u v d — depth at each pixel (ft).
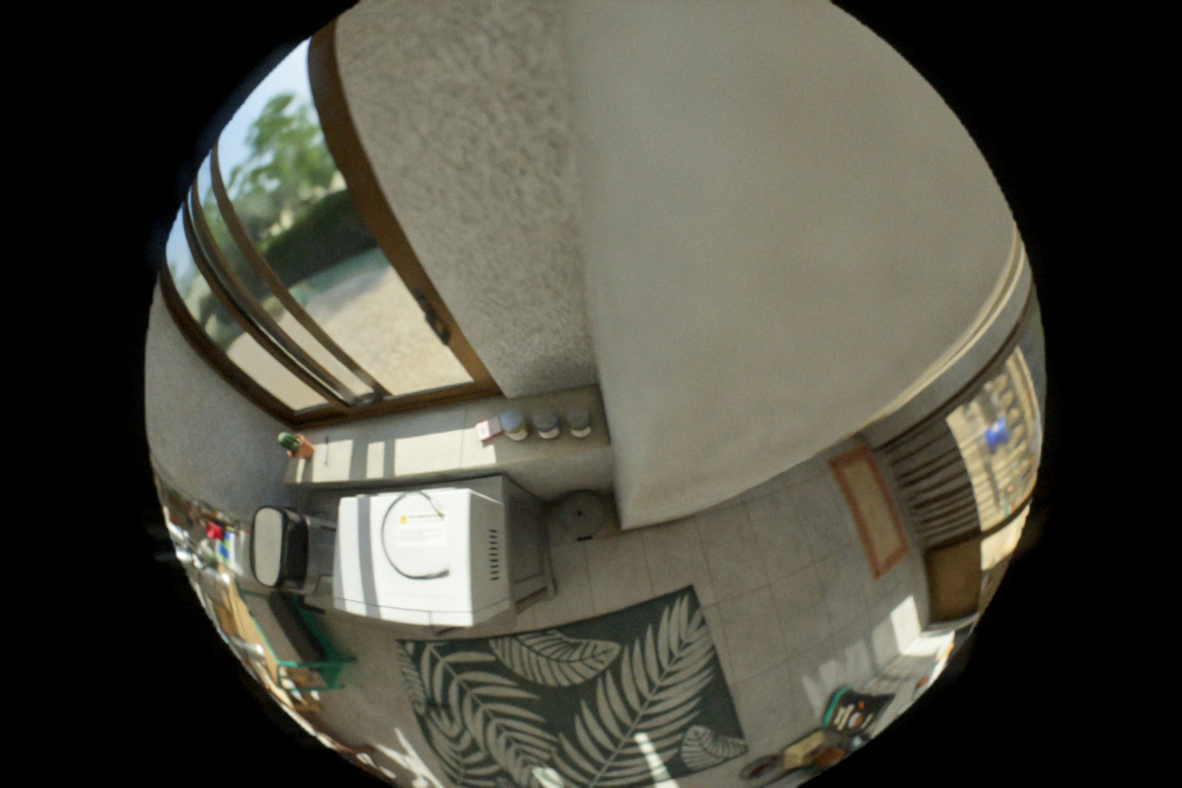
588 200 1.016
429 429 2.739
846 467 4.833
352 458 2.558
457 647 3.474
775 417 0.684
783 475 4.963
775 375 0.448
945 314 0.389
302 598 1.531
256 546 1.343
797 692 2.464
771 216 0.203
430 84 0.710
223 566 1.673
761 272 0.255
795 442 1.084
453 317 1.956
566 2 0.398
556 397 2.883
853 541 3.946
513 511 3.132
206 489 1.059
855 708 1.286
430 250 1.424
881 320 0.372
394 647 3.310
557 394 2.904
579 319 2.140
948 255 0.227
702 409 0.527
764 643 3.240
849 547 3.898
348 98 0.586
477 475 2.986
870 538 3.870
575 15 0.387
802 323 0.327
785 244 0.229
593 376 2.850
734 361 0.396
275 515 1.581
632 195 0.430
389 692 2.652
